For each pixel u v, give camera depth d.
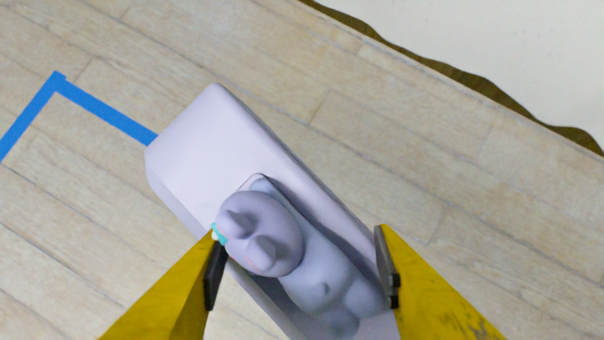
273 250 0.120
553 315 0.474
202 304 0.122
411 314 0.109
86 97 0.536
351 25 0.871
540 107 0.515
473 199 0.506
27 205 0.502
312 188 0.153
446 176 0.513
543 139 0.526
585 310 0.476
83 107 0.533
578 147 0.523
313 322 0.150
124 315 0.098
